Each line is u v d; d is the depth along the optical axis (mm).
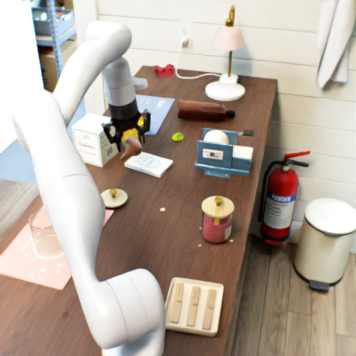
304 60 1995
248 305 2207
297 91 2080
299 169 2301
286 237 2372
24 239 1221
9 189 2932
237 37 1775
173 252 1190
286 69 2037
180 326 984
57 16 3684
